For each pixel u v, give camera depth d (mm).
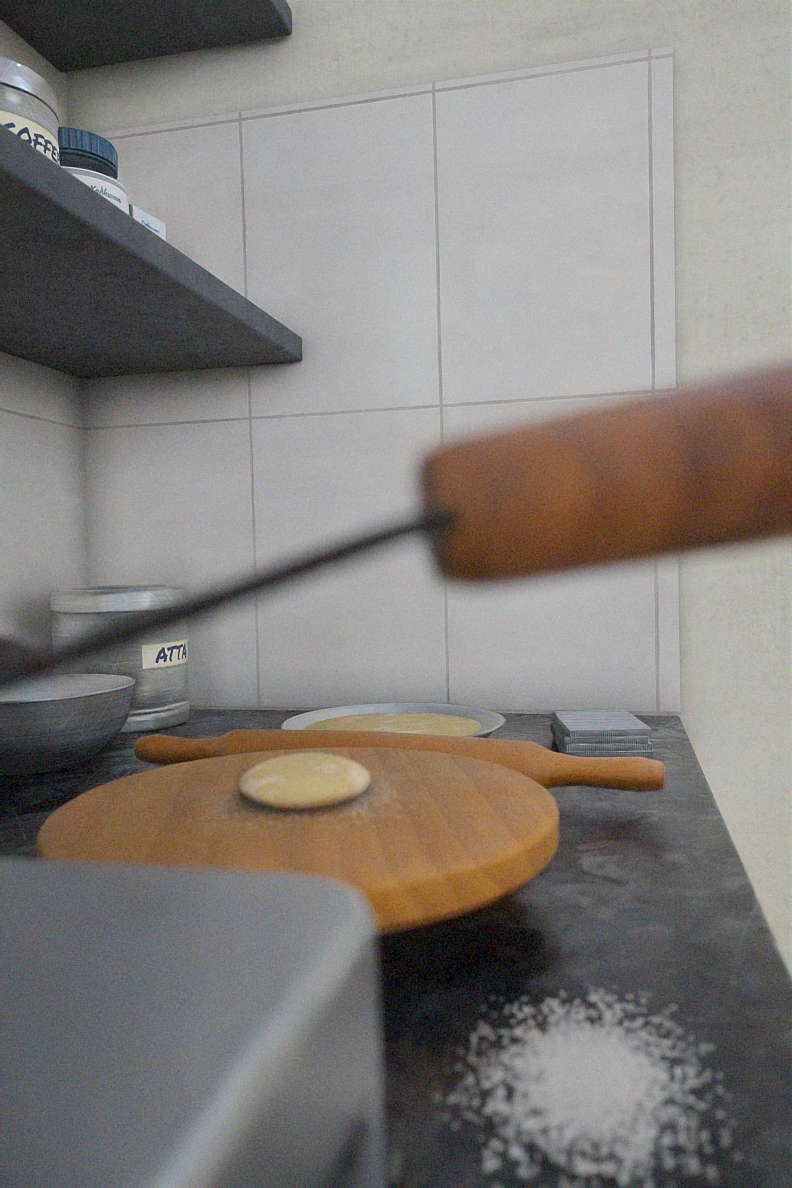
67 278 632
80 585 958
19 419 864
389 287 885
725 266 821
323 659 917
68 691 777
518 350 859
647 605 841
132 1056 119
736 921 368
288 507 919
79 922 165
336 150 892
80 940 157
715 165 820
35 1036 125
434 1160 226
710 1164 223
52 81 941
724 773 840
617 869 432
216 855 334
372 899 305
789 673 823
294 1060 125
